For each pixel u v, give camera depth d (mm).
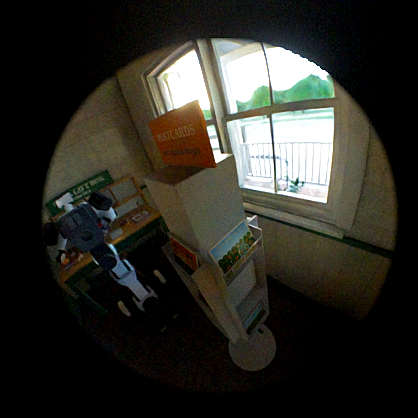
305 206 940
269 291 1549
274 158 936
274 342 1160
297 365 977
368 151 528
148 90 1330
